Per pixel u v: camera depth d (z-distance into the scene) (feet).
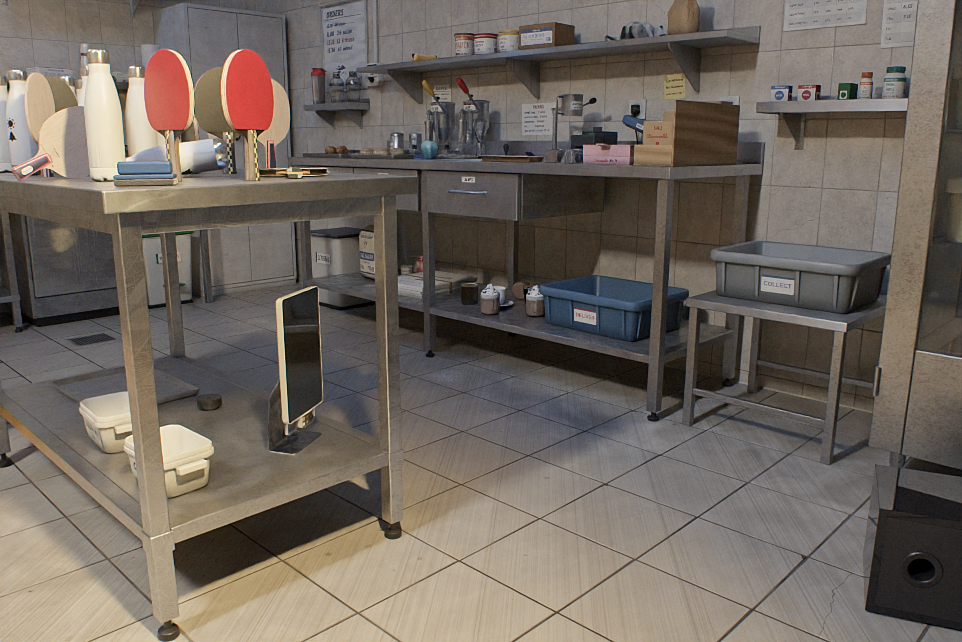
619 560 6.036
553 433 8.693
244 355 11.819
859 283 7.878
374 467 6.072
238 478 5.650
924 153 6.355
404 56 14.235
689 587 5.660
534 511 6.852
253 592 5.580
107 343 12.490
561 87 11.858
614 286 11.010
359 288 13.006
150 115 5.088
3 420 7.600
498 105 12.815
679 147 8.353
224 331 13.314
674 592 5.598
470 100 12.217
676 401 9.768
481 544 6.282
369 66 13.615
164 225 4.593
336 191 5.268
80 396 7.417
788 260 8.007
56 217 5.224
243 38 15.869
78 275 13.698
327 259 14.921
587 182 10.878
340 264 14.743
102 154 5.073
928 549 5.059
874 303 8.354
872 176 8.922
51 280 13.382
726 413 9.332
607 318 9.708
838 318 7.627
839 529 6.498
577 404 9.656
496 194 10.145
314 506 6.925
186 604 5.421
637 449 8.238
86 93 5.019
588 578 5.786
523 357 11.759
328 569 5.897
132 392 4.626
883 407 6.913
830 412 7.708
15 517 6.645
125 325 4.535
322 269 15.137
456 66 12.830
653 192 11.020
